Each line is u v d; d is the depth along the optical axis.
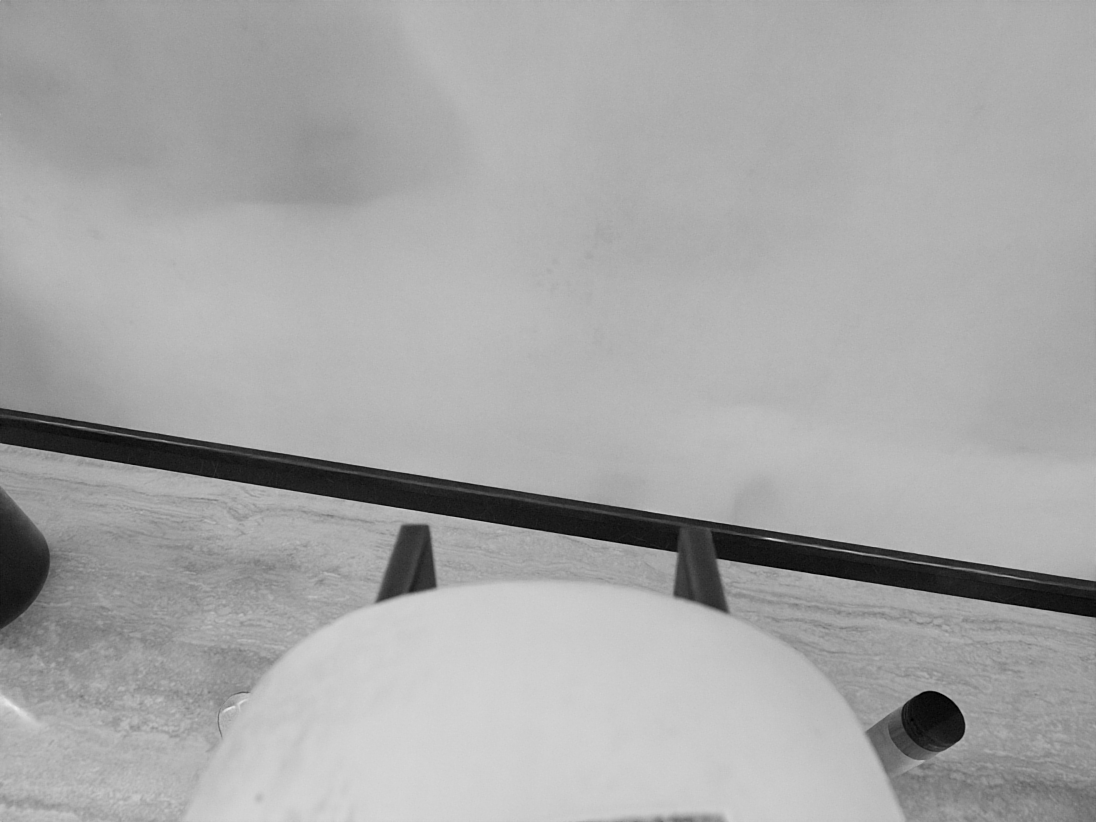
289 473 0.428
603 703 0.061
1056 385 0.307
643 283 0.296
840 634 0.388
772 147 0.245
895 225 0.261
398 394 0.370
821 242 0.270
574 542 0.411
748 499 0.398
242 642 0.358
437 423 0.384
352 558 0.393
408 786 0.055
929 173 0.244
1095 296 0.272
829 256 0.274
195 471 0.423
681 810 0.053
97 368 0.387
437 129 0.256
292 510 0.409
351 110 0.255
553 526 0.419
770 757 0.060
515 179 0.268
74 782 0.311
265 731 0.067
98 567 0.377
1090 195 0.242
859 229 0.264
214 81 0.254
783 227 0.268
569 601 0.073
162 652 0.351
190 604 0.368
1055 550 0.397
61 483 0.408
